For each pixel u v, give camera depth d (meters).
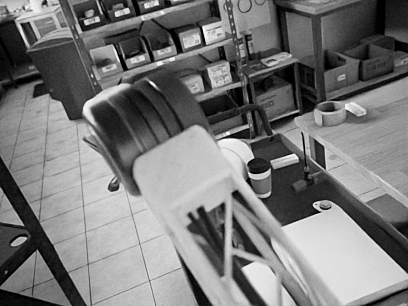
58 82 3.915
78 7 2.491
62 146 3.636
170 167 0.393
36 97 5.038
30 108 4.728
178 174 0.391
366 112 1.363
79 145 3.577
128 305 1.931
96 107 0.416
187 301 1.874
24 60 5.736
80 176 3.097
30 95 5.167
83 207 2.727
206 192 0.395
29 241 1.398
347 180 2.369
